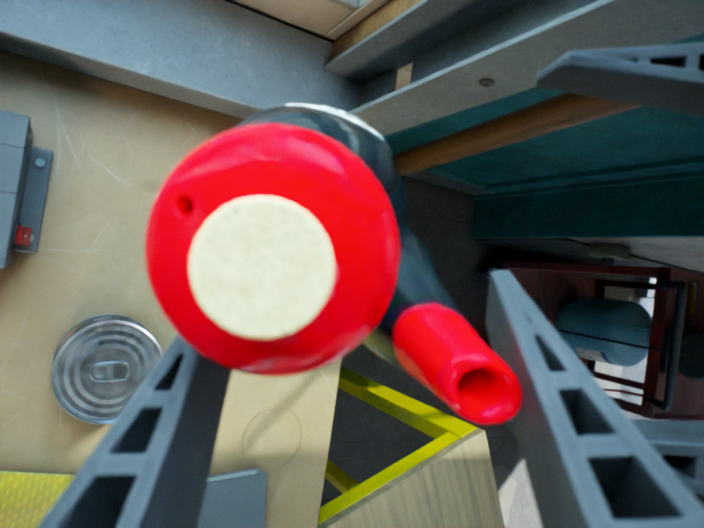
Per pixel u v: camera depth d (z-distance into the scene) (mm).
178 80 424
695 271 1934
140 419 87
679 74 127
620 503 77
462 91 345
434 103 374
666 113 965
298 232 68
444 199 1841
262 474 509
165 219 80
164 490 77
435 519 750
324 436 562
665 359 1362
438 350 94
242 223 67
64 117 429
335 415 1659
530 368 86
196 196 79
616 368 2377
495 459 2019
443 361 92
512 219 1738
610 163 1325
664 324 1326
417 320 100
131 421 84
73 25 386
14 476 414
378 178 122
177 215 79
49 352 430
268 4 443
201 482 93
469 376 99
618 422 76
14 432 420
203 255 67
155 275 82
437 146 525
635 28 242
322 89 488
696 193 1239
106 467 77
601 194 1461
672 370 1226
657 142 1124
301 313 69
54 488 425
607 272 1484
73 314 438
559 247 1761
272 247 68
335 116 134
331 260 69
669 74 126
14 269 416
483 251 1943
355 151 121
